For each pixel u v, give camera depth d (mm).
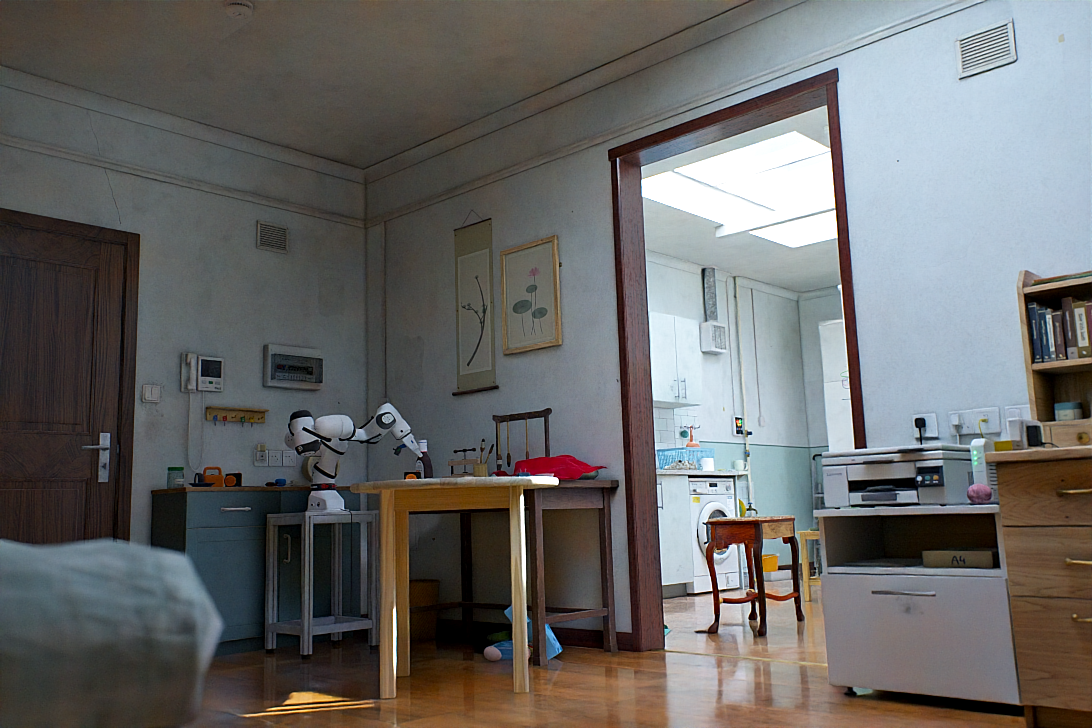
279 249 5592
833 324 9120
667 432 8075
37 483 4520
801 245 8149
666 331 7750
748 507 8838
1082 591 2636
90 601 960
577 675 3780
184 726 3090
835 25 3982
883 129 3798
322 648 4852
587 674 3797
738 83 4254
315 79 4803
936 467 3103
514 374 5063
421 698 3411
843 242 3852
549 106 5059
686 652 4274
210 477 4972
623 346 4564
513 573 3507
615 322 4629
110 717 955
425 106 5155
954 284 3555
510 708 3180
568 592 4675
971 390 3480
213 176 5362
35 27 4242
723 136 4471
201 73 4706
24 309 4570
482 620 5057
